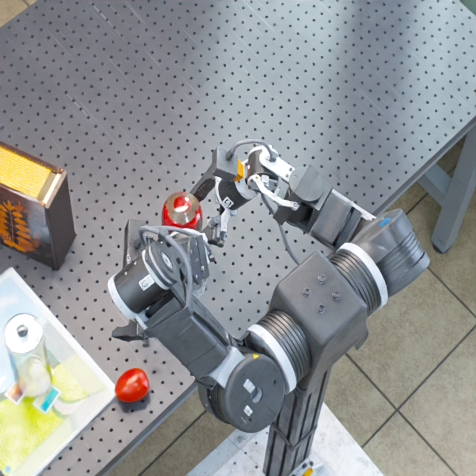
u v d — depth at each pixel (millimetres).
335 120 2412
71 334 2167
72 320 2180
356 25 2528
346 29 2522
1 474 2039
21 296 2185
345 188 2339
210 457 2333
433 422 2896
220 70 2457
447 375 2955
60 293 2204
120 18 2507
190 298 1532
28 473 2031
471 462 2853
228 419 1604
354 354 2970
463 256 3115
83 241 2257
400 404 2915
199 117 2400
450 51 2508
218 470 2311
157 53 2469
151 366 2145
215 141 2375
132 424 2092
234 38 2497
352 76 2466
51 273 2222
